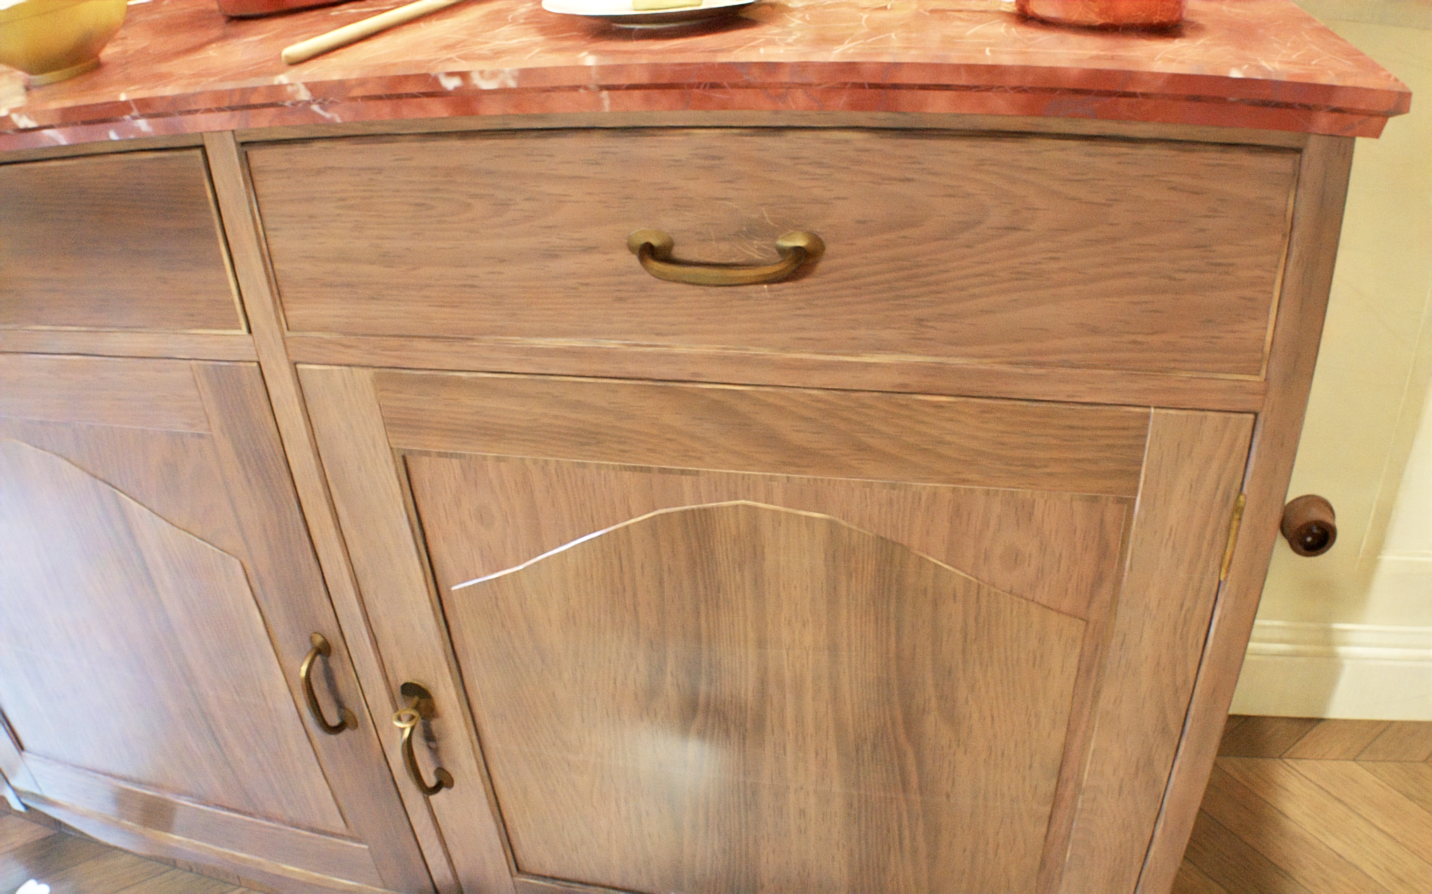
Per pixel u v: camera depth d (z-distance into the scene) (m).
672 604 0.809
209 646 0.965
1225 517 0.673
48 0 0.693
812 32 0.613
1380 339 1.134
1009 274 0.623
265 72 0.651
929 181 0.606
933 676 0.793
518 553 0.819
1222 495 0.665
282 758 1.031
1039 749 0.810
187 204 0.715
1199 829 1.261
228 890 1.251
